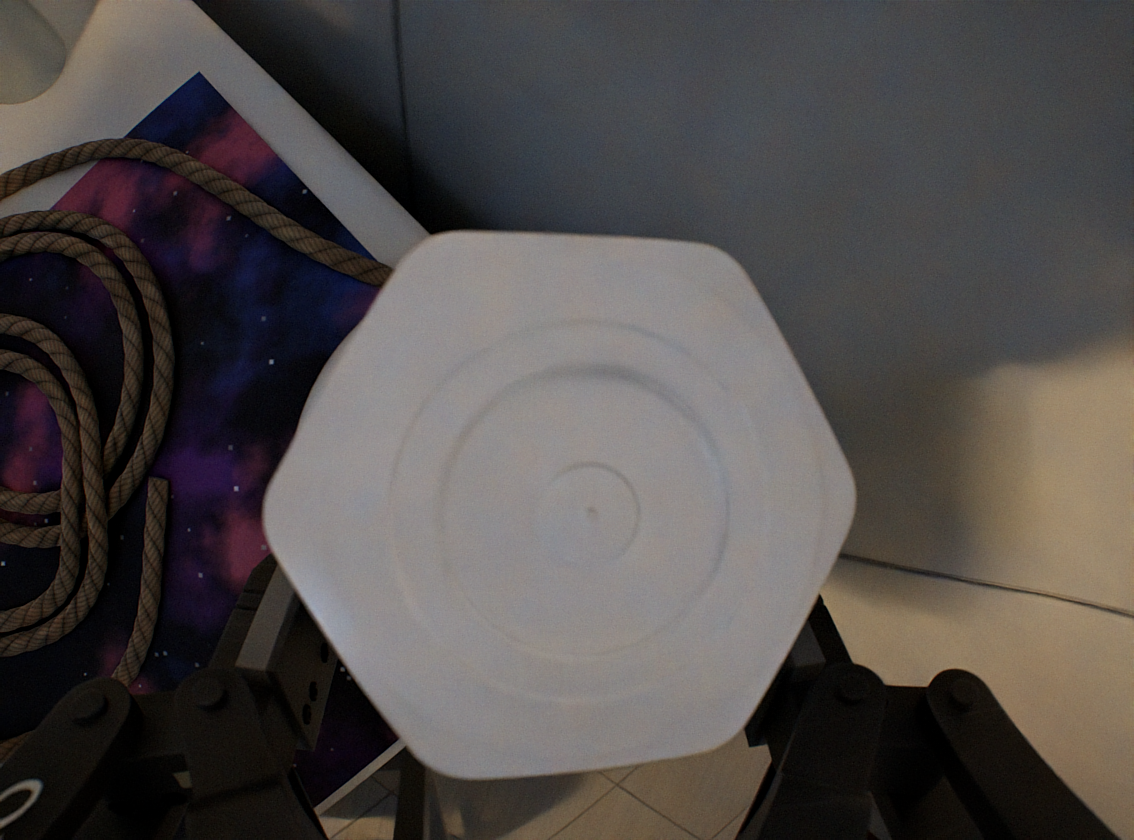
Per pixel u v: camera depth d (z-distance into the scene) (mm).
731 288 57
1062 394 98
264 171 210
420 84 238
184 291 201
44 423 187
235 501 199
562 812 1023
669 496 55
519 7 149
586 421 55
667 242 57
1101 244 72
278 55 353
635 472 55
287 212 210
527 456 54
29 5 200
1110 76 59
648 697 52
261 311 206
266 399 204
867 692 70
